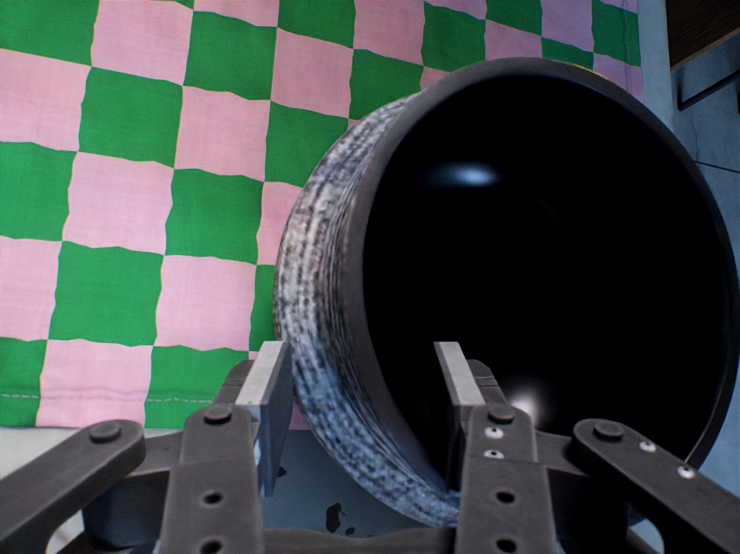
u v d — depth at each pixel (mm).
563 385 216
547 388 217
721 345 161
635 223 188
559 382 217
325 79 227
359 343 119
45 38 190
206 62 210
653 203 177
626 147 170
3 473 168
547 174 214
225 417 98
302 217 152
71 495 80
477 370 134
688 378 165
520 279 229
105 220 189
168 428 187
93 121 192
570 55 278
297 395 147
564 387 215
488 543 64
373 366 119
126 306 187
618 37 293
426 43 247
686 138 1613
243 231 205
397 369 207
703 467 1450
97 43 196
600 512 94
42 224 182
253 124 213
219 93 210
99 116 193
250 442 93
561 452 100
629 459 89
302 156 218
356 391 135
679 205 170
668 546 78
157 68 203
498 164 216
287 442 201
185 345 192
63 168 186
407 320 214
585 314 222
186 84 206
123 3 202
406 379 207
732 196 1650
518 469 78
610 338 214
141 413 184
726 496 80
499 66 144
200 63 209
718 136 1667
